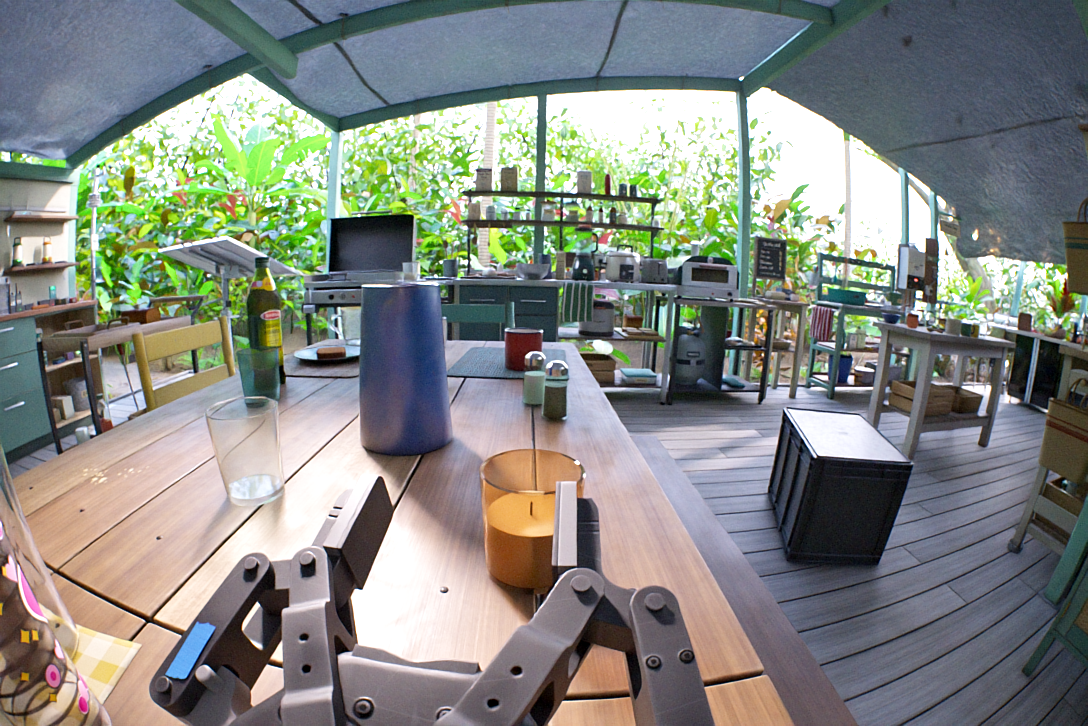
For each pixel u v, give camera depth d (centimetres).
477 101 332.5
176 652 7.4
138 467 39.0
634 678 9.3
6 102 85.8
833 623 98.0
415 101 331.3
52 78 99.1
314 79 237.8
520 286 304.6
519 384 85.4
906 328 203.7
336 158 338.5
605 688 19.8
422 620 24.9
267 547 30.2
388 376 49.0
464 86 312.7
